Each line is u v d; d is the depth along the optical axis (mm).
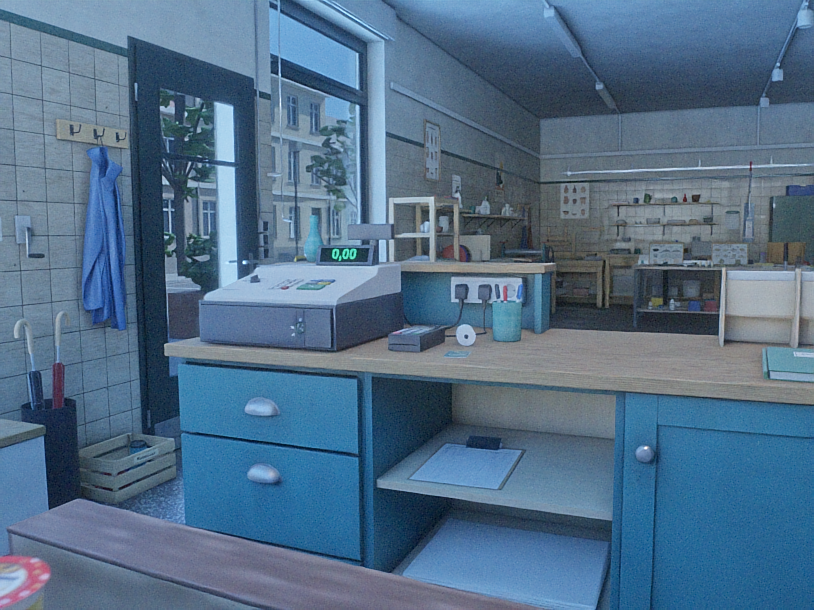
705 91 9972
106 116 3385
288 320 1653
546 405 2004
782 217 10476
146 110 3597
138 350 3631
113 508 1466
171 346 1766
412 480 1619
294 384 1650
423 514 1922
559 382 1381
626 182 11879
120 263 3362
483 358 1532
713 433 1299
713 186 11340
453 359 1523
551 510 1466
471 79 8688
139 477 3227
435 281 2109
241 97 4341
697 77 9083
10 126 2904
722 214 11322
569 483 1587
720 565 1312
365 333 1755
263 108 4607
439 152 7664
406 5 6222
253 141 4473
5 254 2904
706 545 1320
